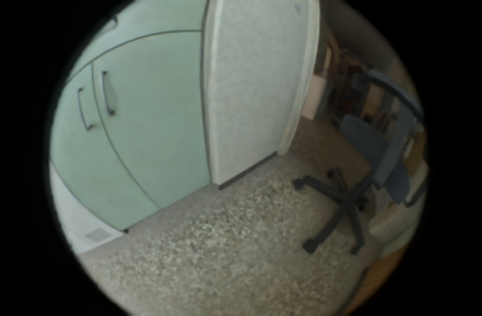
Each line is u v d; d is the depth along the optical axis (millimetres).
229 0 92
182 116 287
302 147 1040
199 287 267
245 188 676
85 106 67
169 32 119
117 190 230
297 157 922
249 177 737
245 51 249
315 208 587
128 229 370
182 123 299
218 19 139
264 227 512
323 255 369
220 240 452
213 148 431
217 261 376
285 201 625
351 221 396
